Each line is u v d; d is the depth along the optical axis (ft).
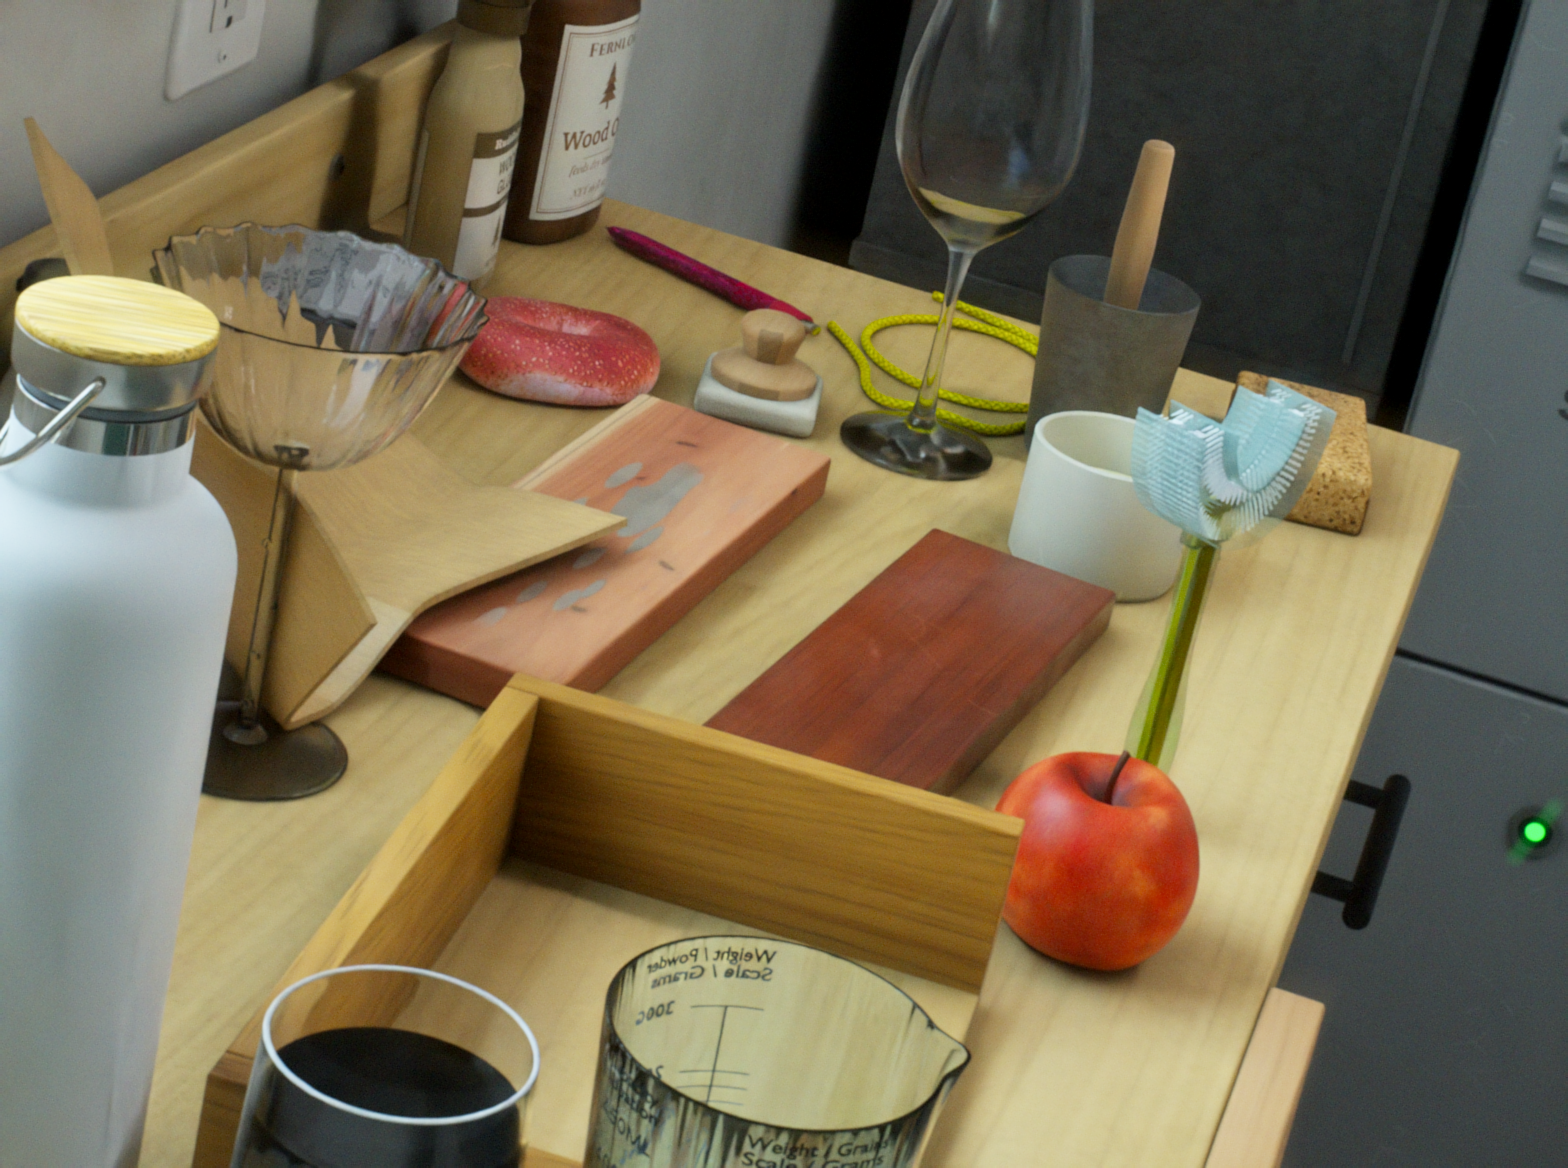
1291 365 8.264
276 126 5.032
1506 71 7.417
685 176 7.662
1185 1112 3.551
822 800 3.589
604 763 3.627
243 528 3.799
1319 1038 8.066
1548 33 7.317
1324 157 8.110
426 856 3.282
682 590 4.351
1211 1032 3.713
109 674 2.657
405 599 4.067
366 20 5.505
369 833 3.727
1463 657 7.729
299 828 3.706
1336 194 8.125
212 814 3.695
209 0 4.848
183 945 3.445
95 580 2.633
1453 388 7.574
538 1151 2.857
